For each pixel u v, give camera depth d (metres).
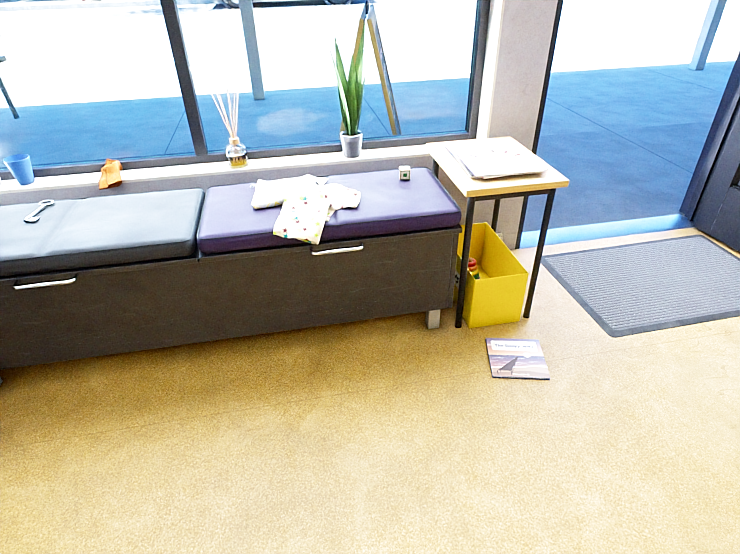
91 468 1.223
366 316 1.528
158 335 1.418
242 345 1.594
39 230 1.307
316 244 1.298
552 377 1.451
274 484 1.177
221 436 1.297
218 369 1.505
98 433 1.312
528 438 1.273
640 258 1.977
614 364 1.491
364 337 1.615
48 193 1.573
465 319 1.669
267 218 1.341
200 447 1.269
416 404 1.375
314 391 1.422
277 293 1.416
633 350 1.540
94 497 1.158
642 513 1.101
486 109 1.724
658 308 1.703
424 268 1.468
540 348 1.543
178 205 1.426
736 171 1.944
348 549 1.047
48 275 1.237
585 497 1.135
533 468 1.200
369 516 1.107
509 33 1.571
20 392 1.441
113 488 1.177
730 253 1.999
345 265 1.407
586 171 2.757
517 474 1.188
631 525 1.079
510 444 1.259
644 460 1.213
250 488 1.170
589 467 1.200
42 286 1.211
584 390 1.406
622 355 1.523
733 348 1.539
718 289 1.791
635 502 1.123
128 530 1.090
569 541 1.052
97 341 1.389
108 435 1.306
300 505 1.132
